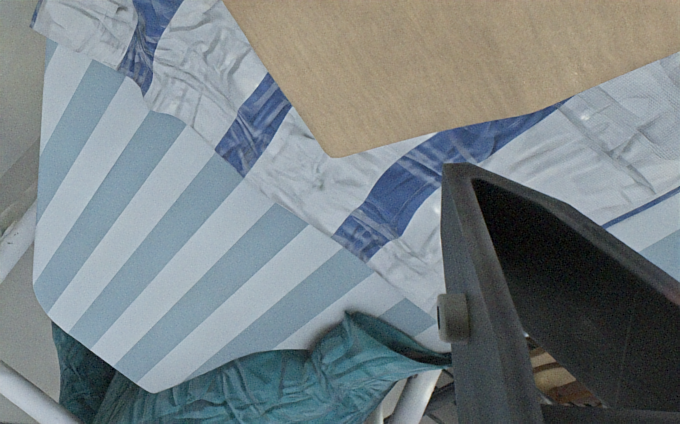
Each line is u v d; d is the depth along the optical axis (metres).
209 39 0.370
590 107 0.319
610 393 0.085
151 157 0.456
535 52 0.297
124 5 0.403
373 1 0.321
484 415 0.070
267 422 0.506
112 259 0.526
